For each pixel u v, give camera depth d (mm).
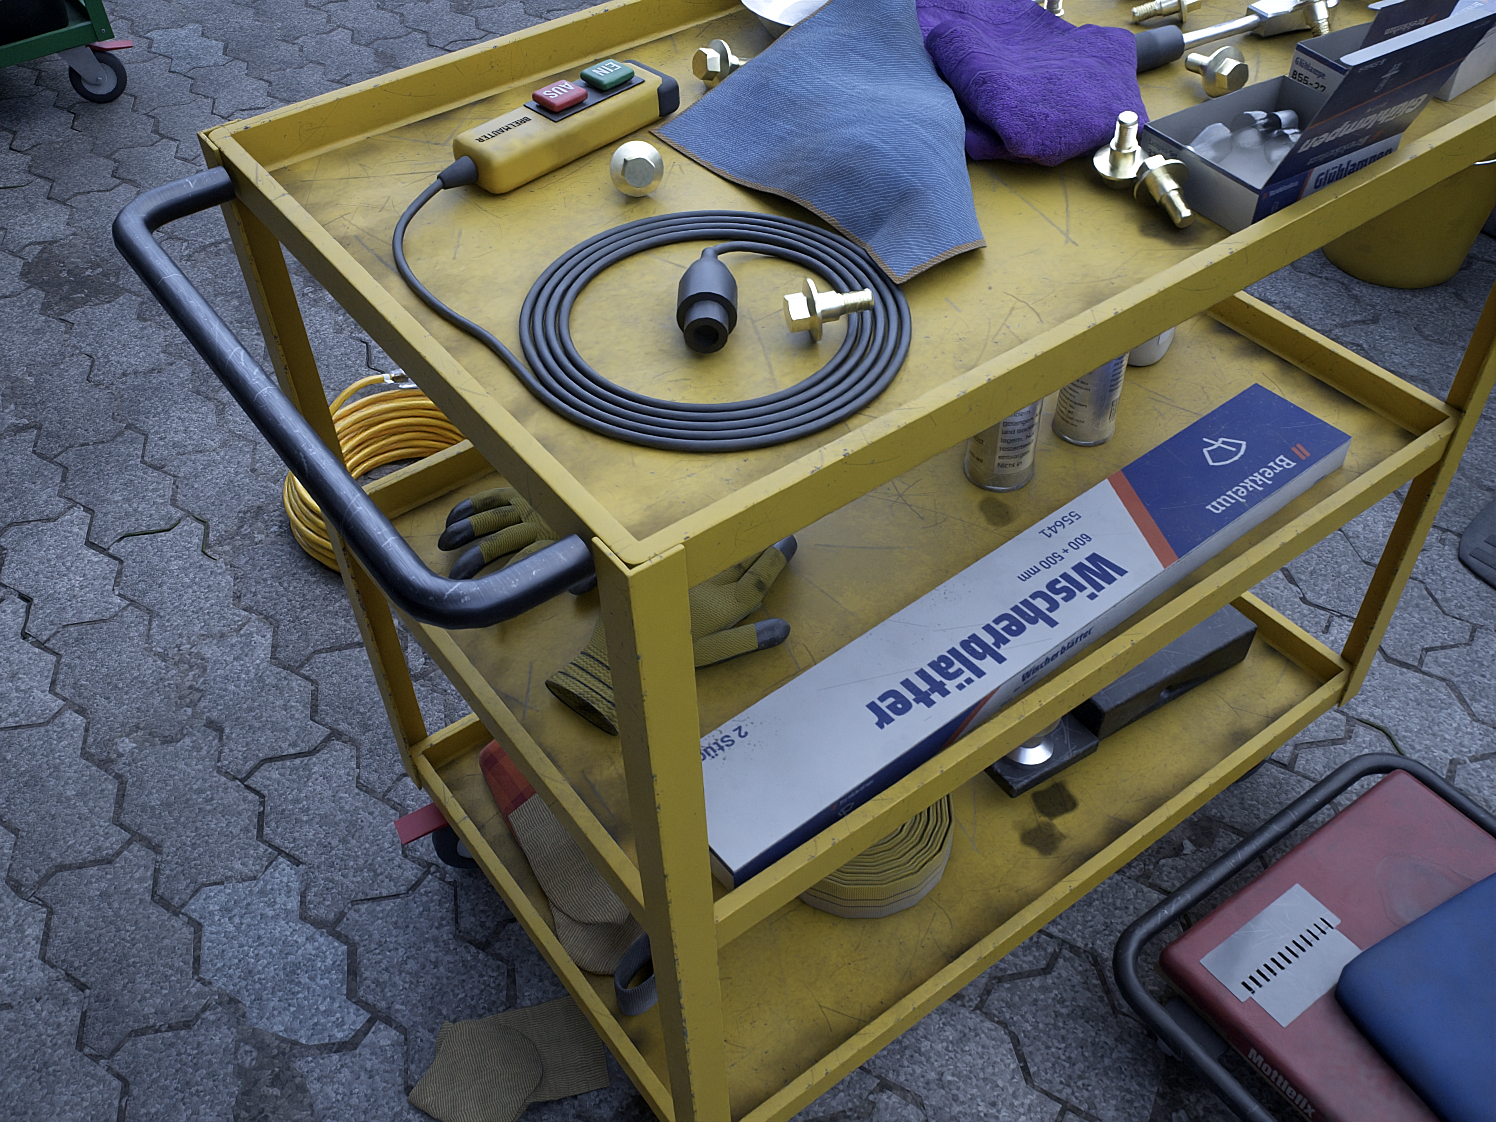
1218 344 1276
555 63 997
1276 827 1333
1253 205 804
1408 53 736
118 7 2956
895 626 1000
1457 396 1150
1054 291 790
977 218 846
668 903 777
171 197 850
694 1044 903
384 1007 1320
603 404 718
